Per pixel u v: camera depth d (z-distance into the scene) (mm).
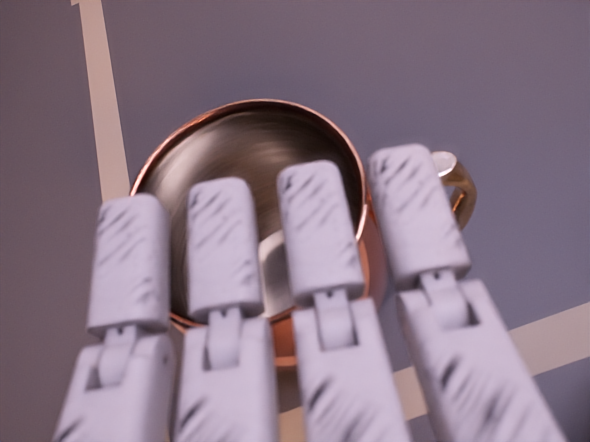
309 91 275
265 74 290
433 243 77
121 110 307
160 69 315
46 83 338
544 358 185
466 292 73
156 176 154
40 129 317
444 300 73
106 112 309
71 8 373
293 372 206
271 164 198
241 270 79
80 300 249
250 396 64
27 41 367
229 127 163
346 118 260
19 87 343
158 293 81
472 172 227
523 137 229
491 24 265
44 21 373
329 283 75
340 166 180
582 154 218
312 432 60
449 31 270
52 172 297
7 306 259
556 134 226
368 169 89
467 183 147
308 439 60
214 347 73
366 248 129
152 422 68
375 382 63
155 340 76
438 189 82
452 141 238
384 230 83
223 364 73
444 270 77
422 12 281
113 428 64
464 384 61
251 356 69
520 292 198
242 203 86
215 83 297
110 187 279
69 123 313
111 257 83
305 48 291
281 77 285
